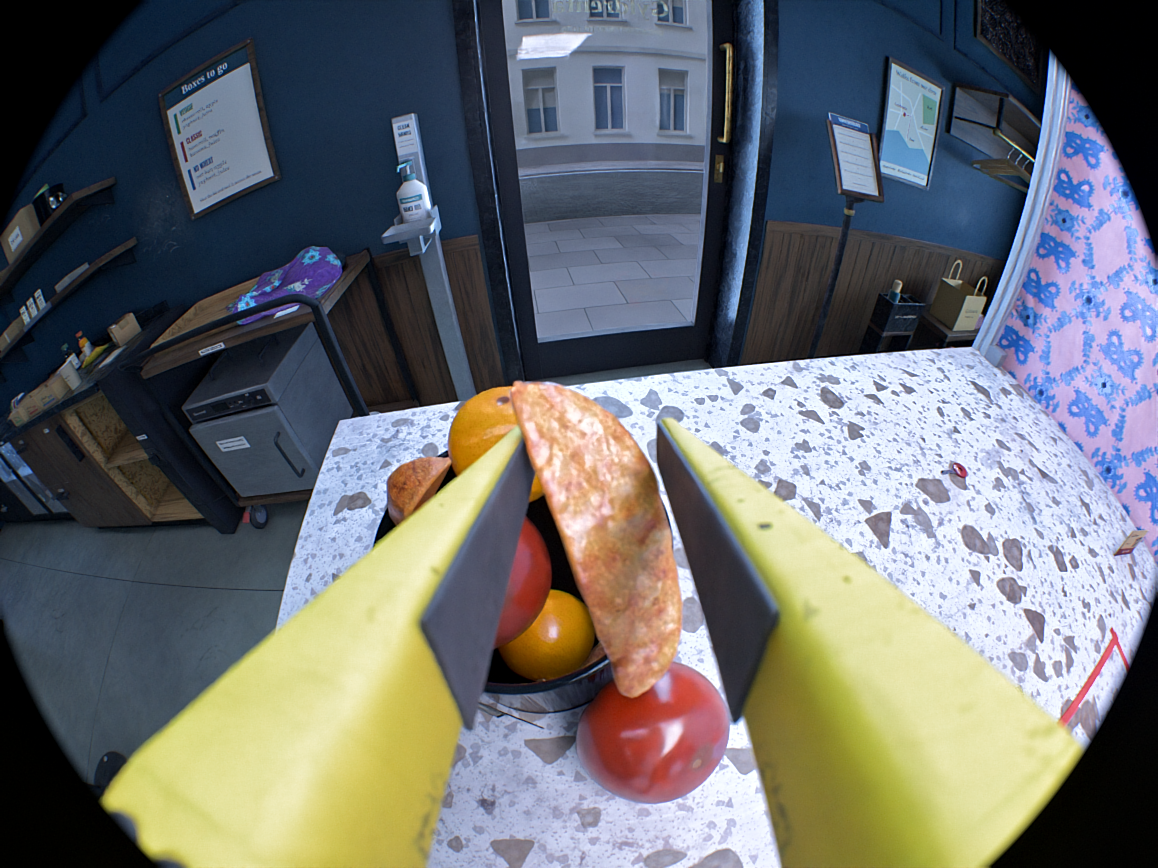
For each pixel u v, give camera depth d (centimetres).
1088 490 27.9
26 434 64.8
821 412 46.3
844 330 176.0
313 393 125.4
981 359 55.4
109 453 98.3
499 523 6.2
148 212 79.0
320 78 75.0
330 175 98.2
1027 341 45.1
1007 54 56.5
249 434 103.9
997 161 87.2
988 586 24.8
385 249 120.7
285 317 82.5
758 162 115.9
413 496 18.0
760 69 92.0
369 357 147.8
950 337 142.5
